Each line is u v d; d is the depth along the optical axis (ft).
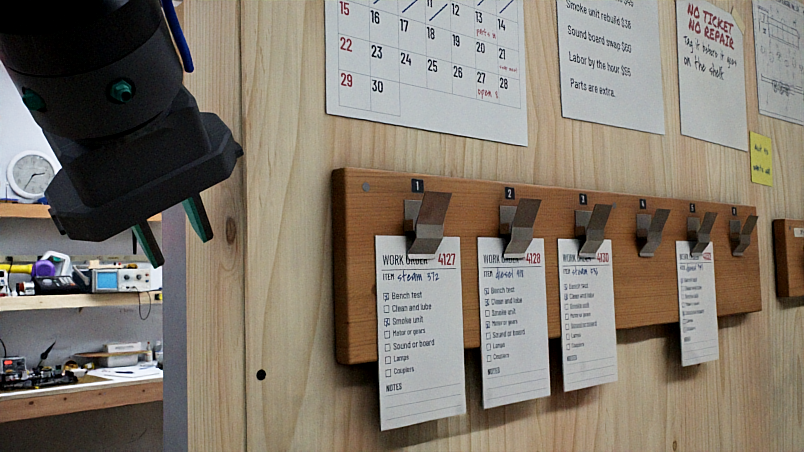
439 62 2.173
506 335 2.187
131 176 1.453
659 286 2.802
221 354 1.781
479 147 2.273
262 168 1.752
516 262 2.242
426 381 1.959
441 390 1.994
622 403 2.705
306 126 1.845
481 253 2.139
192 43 1.937
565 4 2.624
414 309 1.948
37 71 1.205
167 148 1.465
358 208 1.851
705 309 3.025
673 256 2.888
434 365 1.983
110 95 1.266
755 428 3.428
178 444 2.288
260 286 1.727
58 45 1.169
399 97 2.057
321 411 1.818
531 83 2.469
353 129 1.945
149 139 1.426
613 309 2.575
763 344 3.546
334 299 1.867
